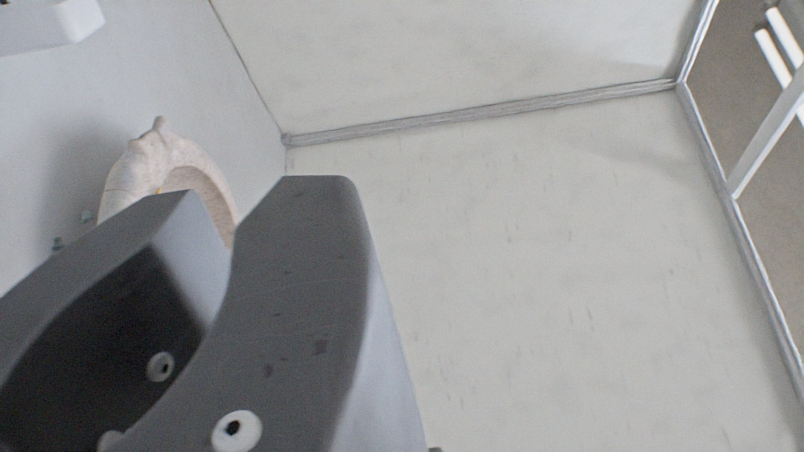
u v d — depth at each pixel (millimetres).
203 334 133
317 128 1431
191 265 131
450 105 1397
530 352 1134
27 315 98
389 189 1357
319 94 1324
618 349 1113
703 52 2490
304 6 1107
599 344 1122
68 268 110
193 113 936
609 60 1302
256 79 1261
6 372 88
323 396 75
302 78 1271
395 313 1210
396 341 112
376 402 87
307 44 1193
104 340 108
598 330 1137
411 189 1348
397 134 1427
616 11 1180
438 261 1252
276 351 82
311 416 73
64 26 450
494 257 1238
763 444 1003
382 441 90
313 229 109
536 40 1231
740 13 2565
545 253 1226
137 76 775
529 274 1212
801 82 921
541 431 1065
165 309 121
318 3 1103
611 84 1378
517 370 1122
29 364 92
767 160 2203
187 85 928
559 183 1299
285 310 89
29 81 566
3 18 445
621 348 1113
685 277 1160
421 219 1309
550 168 1323
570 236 1236
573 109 1389
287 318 88
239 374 80
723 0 2615
